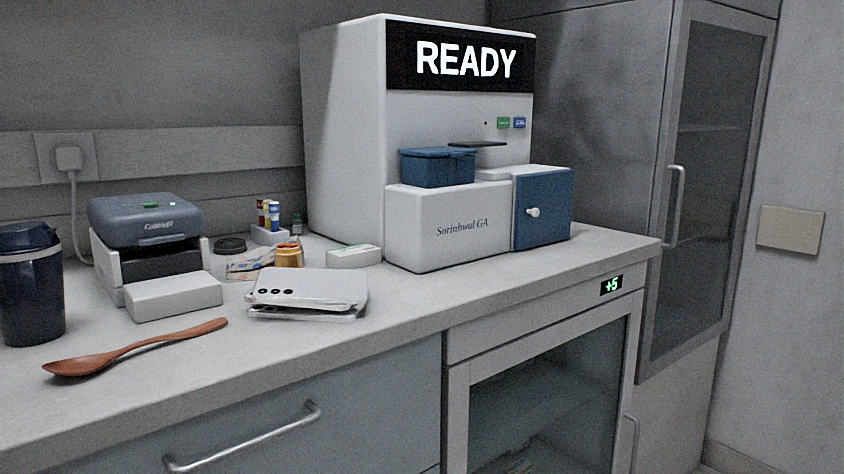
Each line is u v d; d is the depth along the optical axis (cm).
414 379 73.7
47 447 44.4
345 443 67.9
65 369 53.3
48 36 87.8
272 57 112.5
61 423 45.6
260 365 55.9
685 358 148.0
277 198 117.2
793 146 142.4
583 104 127.3
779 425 155.4
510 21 140.9
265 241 100.8
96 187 96.4
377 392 69.7
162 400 49.8
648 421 140.0
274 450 61.2
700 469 171.8
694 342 144.7
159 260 73.2
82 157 89.1
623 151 120.9
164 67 99.7
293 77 116.3
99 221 71.7
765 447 159.3
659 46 111.0
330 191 104.2
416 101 90.7
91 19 91.1
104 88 94.2
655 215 117.3
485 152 103.9
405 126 90.2
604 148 124.6
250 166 108.9
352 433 68.3
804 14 136.3
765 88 142.4
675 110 112.8
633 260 103.4
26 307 58.5
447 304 73.1
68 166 86.1
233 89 108.6
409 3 131.9
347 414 67.1
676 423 153.0
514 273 86.8
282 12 112.0
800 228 141.8
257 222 115.3
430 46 90.0
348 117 94.9
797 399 150.6
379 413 70.7
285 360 57.6
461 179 89.4
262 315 68.2
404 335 68.1
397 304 73.1
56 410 47.5
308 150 109.0
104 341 61.3
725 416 167.4
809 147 139.6
